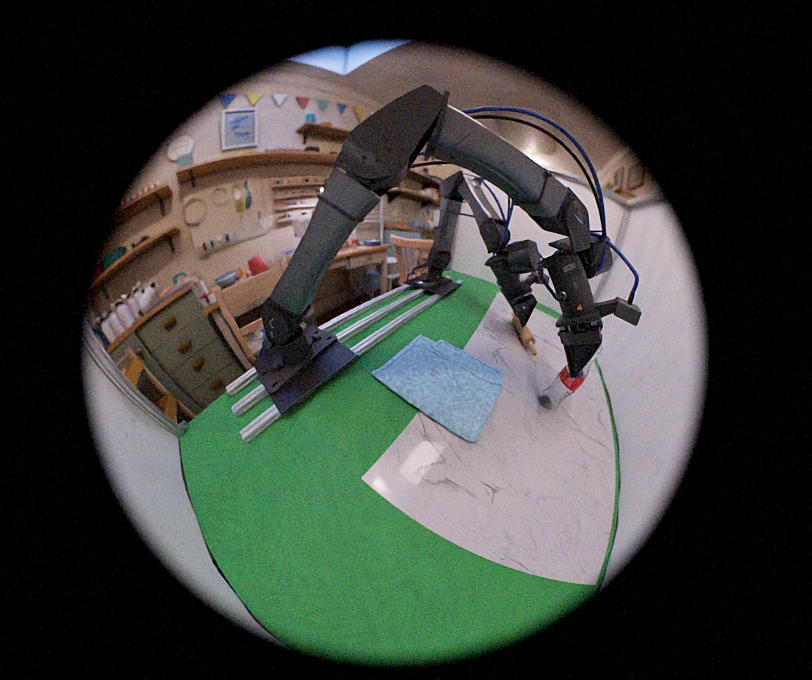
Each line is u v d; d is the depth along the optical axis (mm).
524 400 292
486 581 80
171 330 450
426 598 73
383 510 170
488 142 72
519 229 590
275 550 102
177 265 511
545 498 150
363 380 332
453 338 441
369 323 466
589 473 151
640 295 178
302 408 278
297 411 272
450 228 482
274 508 148
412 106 52
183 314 492
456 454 226
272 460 201
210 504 113
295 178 856
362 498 180
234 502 134
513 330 485
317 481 191
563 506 129
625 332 254
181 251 493
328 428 255
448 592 77
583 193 265
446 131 72
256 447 210
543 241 544
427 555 122
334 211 133
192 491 112
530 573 67
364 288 2237
